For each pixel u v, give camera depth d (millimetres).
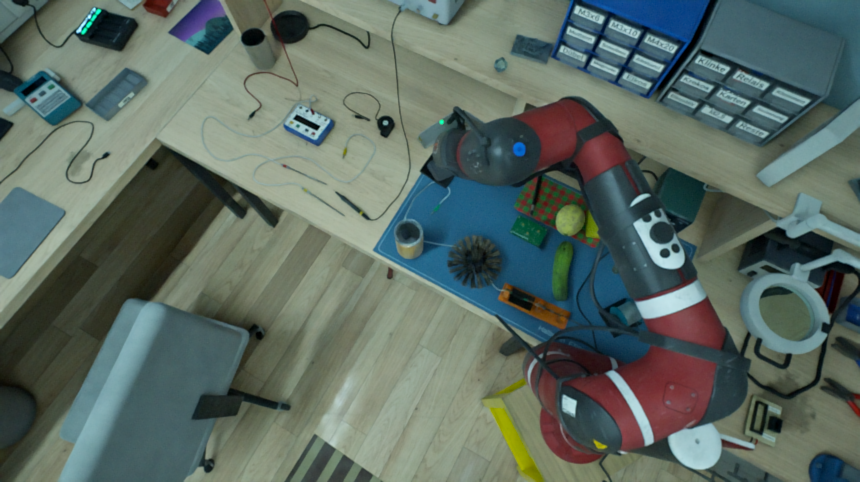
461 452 1771
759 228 1008
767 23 826
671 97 935
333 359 1887
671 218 1198
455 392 1845
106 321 1936
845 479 987
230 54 1465
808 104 814
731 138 938
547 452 1250
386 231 1260
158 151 2213
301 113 1351
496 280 1215
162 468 1062
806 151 797
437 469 1751
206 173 1725
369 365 1879
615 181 611
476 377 1866
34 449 1767
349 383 1855
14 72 1437
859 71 883
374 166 1331
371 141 1356
